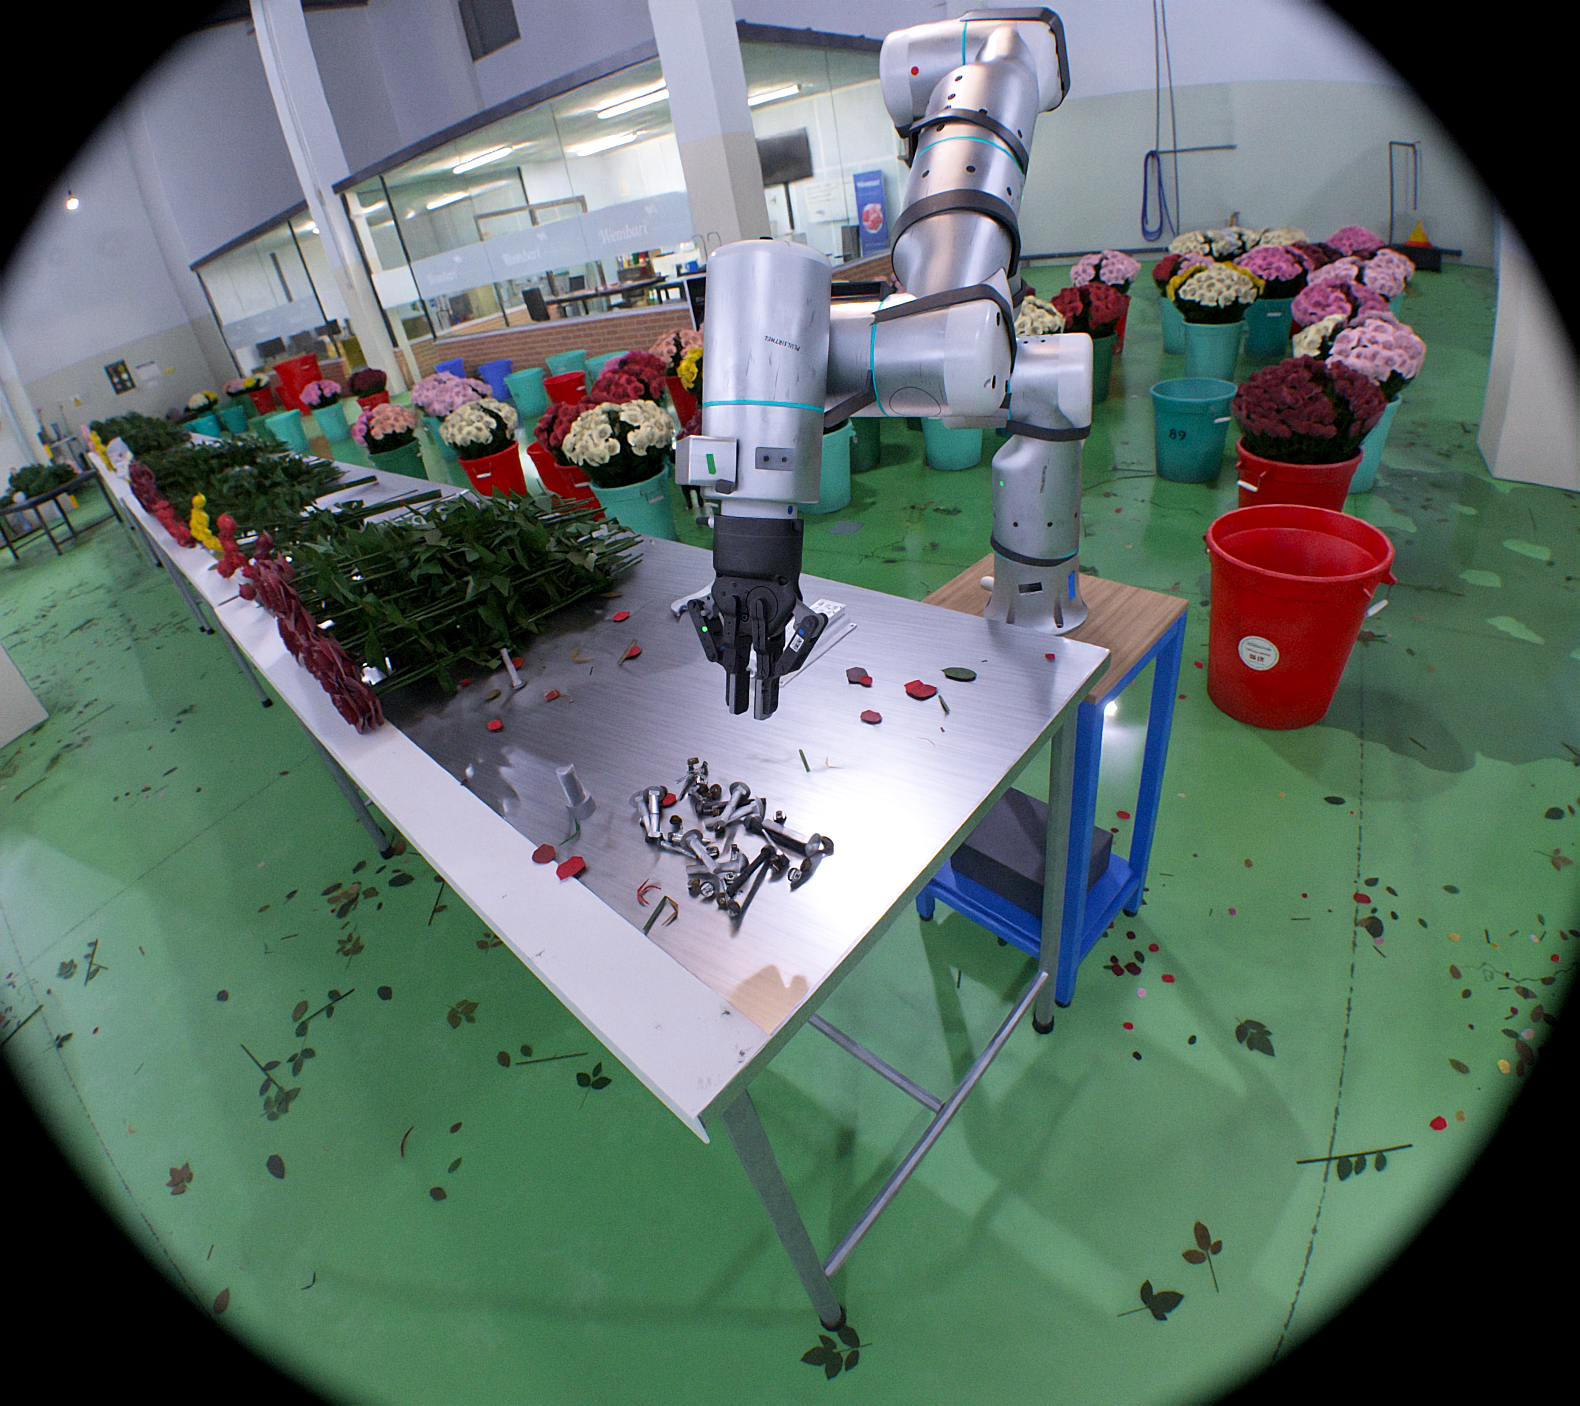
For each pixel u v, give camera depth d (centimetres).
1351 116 719.0
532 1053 151.7
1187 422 312.7
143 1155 138.2
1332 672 178.7
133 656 389.1
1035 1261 105.1
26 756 311.5
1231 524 195.5
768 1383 97.1
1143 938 149.2
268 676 132.3
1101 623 113.0
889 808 76.4
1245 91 770.3
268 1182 132.6
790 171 1124.4
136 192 1226.0
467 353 954.6
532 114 745.5
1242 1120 115.4
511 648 118.7
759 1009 59.9
